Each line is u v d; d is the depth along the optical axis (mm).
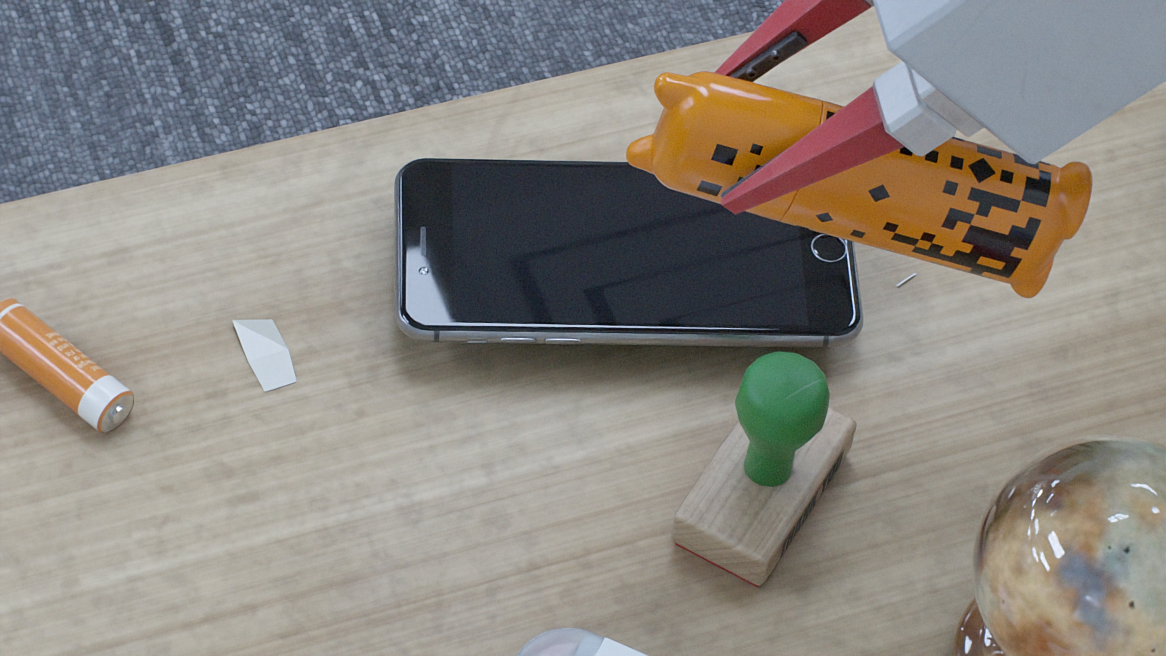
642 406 871
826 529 851
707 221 890
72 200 900
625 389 875
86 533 831
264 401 862
